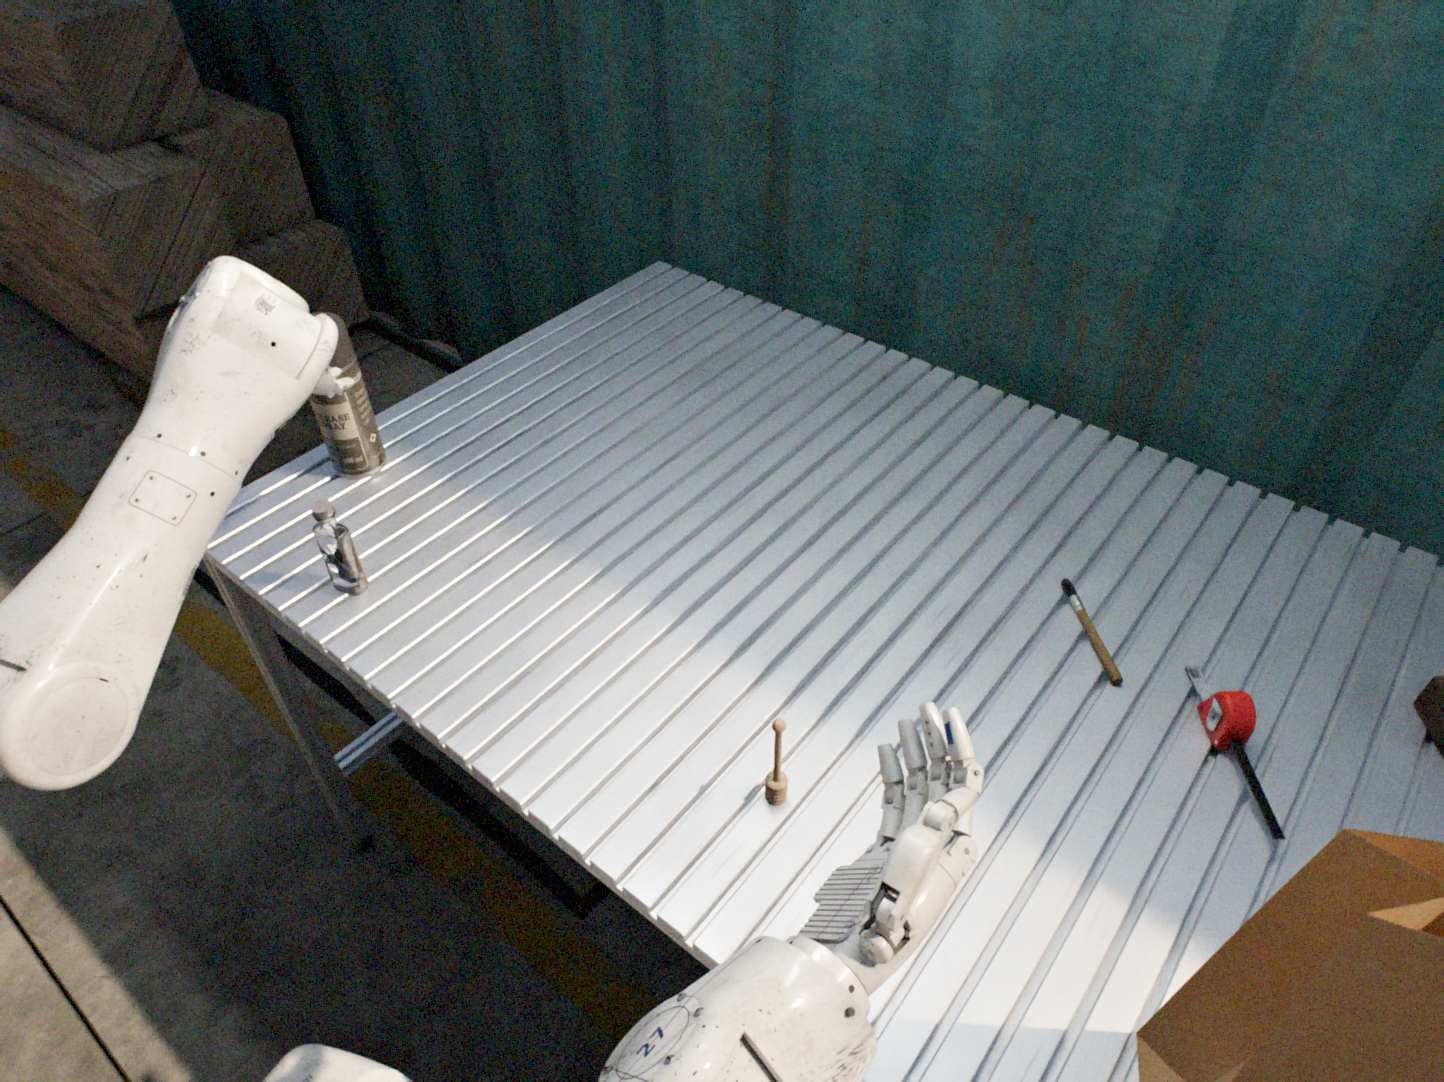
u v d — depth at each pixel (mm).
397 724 1550
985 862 819
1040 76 1321
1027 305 1528
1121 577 1062
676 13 1621
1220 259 1306
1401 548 1345
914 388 1334
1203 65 1169
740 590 1045
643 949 1493
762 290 1877
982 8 1299
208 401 672
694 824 834
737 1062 425
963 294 1558
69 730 607
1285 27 1119
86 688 612
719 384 1344
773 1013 442
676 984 1453
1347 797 850
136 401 2595
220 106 2517
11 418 2563
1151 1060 678
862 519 1130
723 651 980
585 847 818
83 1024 1418
